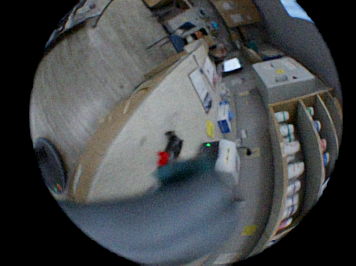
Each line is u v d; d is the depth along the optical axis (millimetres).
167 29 2104
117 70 1044
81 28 431
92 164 200
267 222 172
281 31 959
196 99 502
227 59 2141
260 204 307
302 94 417
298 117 409
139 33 1387
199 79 581
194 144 407
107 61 919
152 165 230
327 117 143
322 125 207
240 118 841
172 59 1131
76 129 569
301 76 378
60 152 340
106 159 145
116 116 438
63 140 410
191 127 414
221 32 2231
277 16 688
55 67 277
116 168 156
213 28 1970
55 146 297
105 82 903
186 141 367
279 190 227
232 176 325
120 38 1063
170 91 348
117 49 1036
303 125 341
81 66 621
